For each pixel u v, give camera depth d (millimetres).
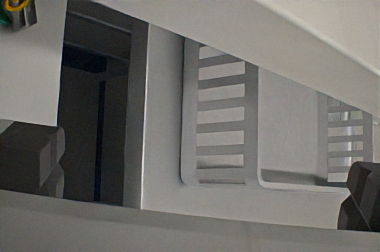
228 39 88
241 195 720
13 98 486
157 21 80
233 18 77
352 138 857
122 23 1347
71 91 1468
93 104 1530
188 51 632
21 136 91
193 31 84
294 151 838
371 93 125
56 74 527
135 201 559
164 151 604
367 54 101
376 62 105
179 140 625
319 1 85
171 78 621
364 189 93
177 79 629
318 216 903
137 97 576
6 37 481
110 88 1626
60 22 534
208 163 661
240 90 727
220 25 81
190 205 634
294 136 841
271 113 789
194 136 611
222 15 76
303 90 876
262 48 92
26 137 91
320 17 84
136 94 578
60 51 533
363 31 100
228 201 695
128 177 570
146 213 52
